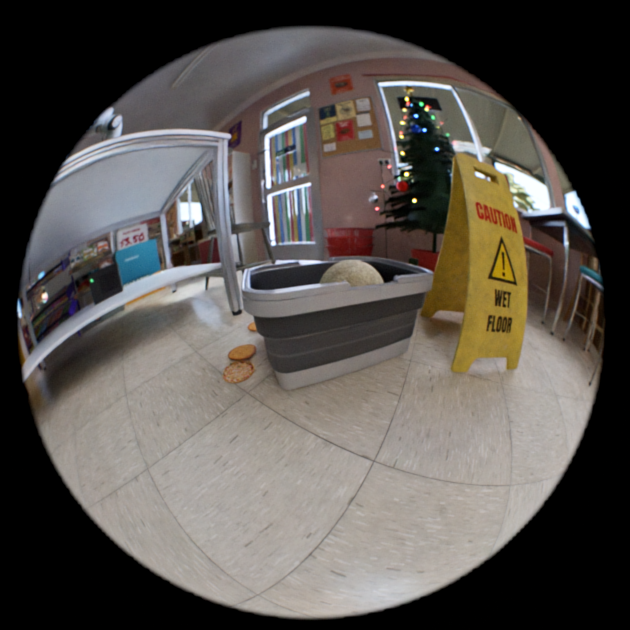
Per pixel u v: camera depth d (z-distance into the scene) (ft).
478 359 1.298
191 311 2.993
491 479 0.367
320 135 4.376
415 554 0.200
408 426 0.908
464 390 1.036
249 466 0.754
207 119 4.844
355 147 4.109
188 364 1.578
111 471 0.363
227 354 1.733
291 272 1.828
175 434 0.861
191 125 4.752
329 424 1.010
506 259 0.898
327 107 3.523
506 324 0.999
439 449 0.706
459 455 0.619
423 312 2.166
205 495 0.543
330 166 4.935
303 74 2.543
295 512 0.530
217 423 1.002
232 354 1.666
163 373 1.426
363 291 0.972
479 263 1.009
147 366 1.505
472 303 1.091
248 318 2.504
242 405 1.160
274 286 1.823
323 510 0.537
